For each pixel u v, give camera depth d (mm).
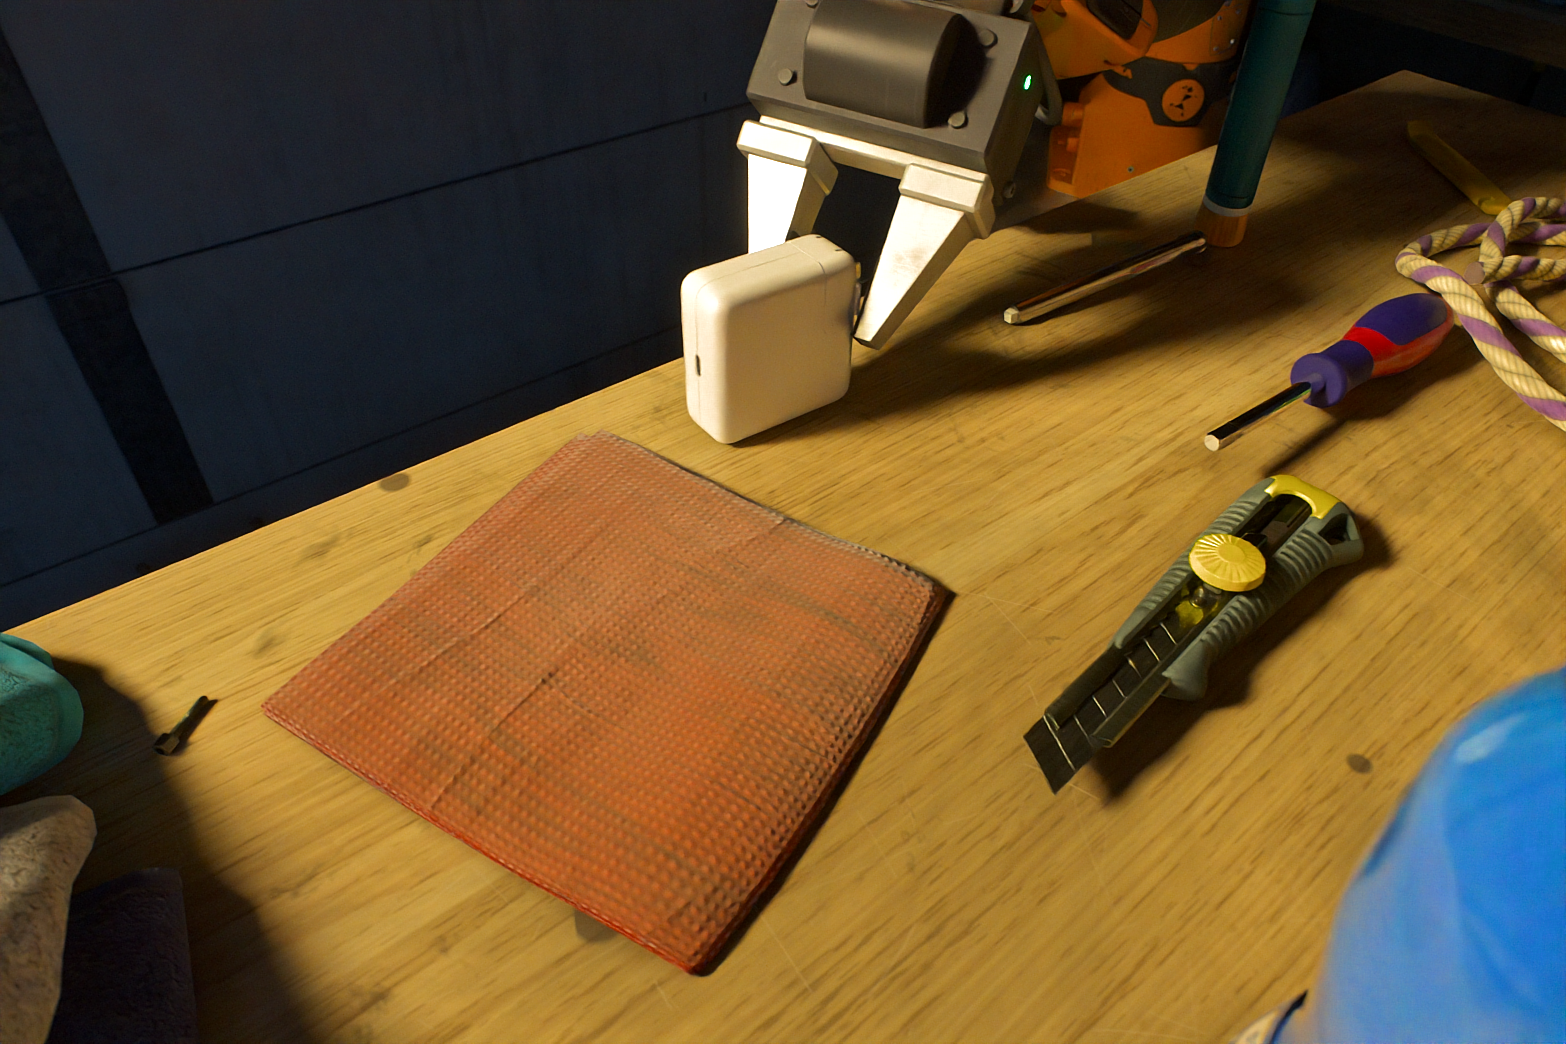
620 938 269
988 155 385
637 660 329
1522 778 117
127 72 1115
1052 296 497
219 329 1314
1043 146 1156
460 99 1361
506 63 1376
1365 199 618
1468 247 577
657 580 355
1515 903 112
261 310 1336
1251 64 508
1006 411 445
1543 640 359
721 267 390
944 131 388
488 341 1581
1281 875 289
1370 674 345
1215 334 498
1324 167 650
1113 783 310
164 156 1177
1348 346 445
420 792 293
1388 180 639
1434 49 2423
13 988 205
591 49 1443
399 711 311
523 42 1376
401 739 305
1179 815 302
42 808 261
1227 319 509
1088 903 281
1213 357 483
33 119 1084
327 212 1326
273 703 313
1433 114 725
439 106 1348
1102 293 522
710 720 310
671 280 1750
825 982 263
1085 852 292
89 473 1302
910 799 303
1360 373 441
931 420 438
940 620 355
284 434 1444
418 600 344
